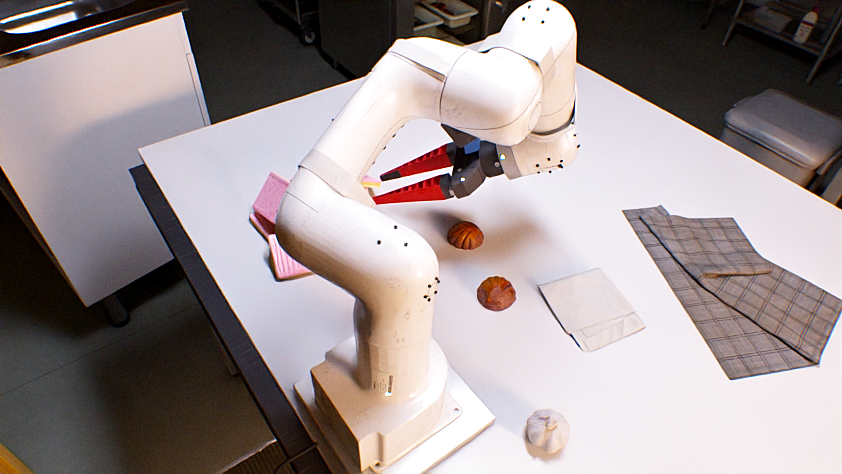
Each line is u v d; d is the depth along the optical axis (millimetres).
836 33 2790
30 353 1573
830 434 678
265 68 2841
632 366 740
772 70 3101
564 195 996
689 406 700
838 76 3096
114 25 1158
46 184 1219
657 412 692
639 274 863
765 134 1603
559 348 757
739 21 3155
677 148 1122
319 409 642
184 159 1023
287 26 3214
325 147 524
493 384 712
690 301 826
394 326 493
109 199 1355
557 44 533
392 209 948
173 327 1664
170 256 1591
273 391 694
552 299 808
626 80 2921
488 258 874
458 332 769
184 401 1492
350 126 533
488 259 873
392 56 555
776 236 942
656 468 640
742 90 2908
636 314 797
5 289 1736
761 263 878
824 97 2904
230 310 782
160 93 1316
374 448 588
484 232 917
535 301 815
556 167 767
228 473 1358
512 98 510
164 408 1474
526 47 523
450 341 757
